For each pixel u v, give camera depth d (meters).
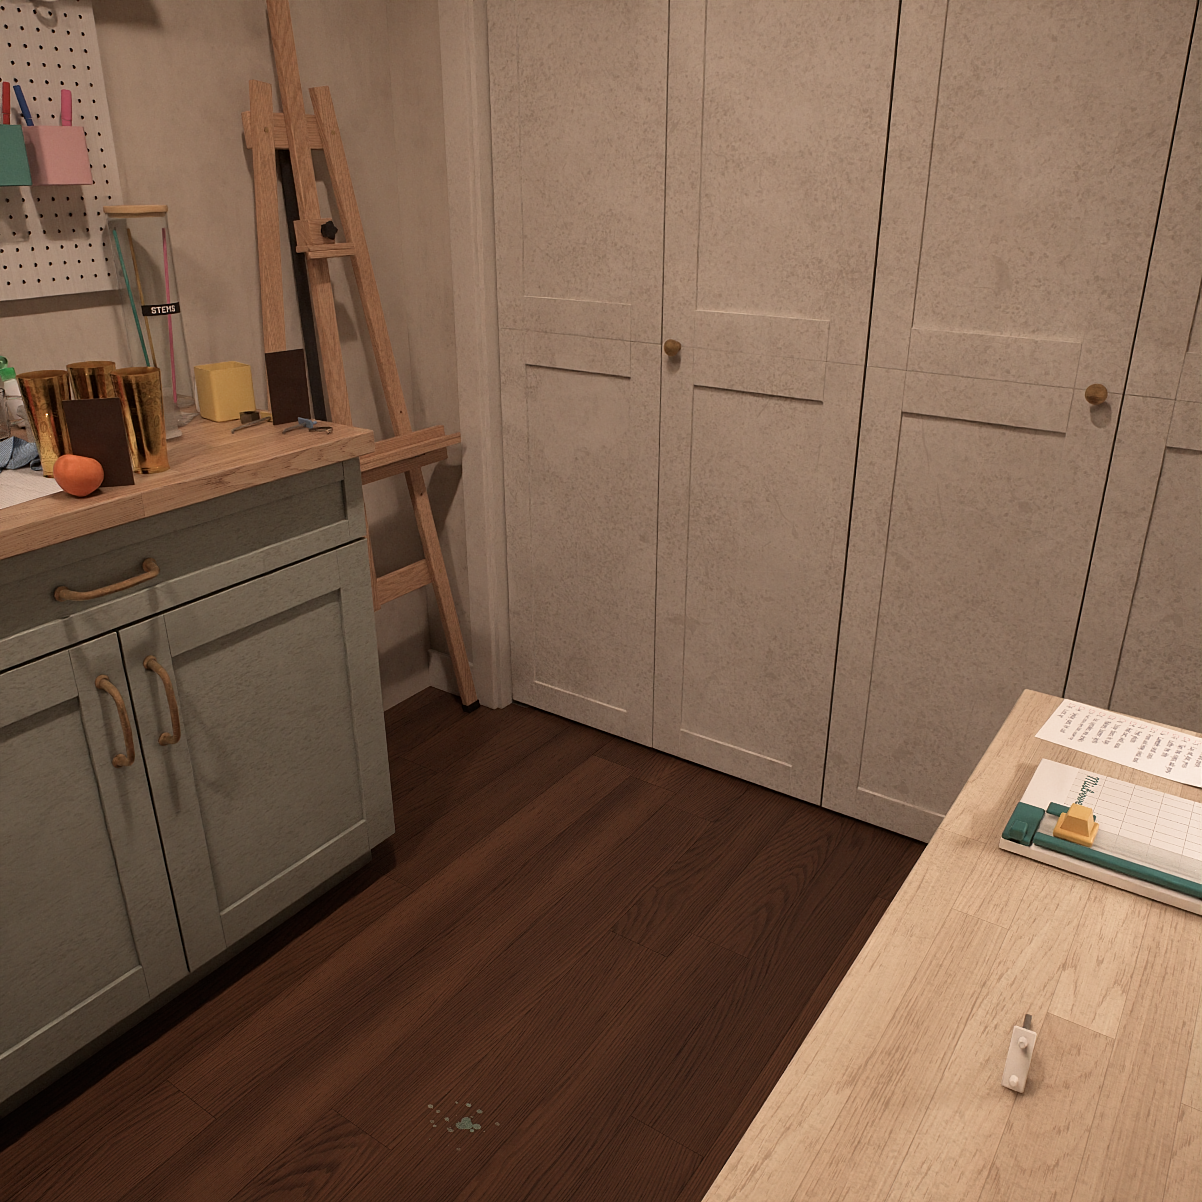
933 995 0.721
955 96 1.626
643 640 2.361
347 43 2.089
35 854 1.367
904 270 1.755
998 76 1.582
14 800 1.325
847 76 1.711
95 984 1.493
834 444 1.934
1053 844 0.851
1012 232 1.645
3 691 1.274
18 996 1.391
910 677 2.011
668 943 1.849
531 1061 1.600
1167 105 1.463
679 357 2.064
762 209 1.872
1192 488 1.616
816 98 1.751
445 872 2.037
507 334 2.296
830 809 2.215
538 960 1.808
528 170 2.132
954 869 0.853
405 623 2.642
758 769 2.292
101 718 1.398
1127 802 0.922
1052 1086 0.647
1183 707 1.732
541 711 2.650
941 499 1.858
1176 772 0.989
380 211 2.265
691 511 2.179
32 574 1.272
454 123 2.126
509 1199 1.380
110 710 1.407
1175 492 1.632
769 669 2.197
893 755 2.090
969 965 0.748
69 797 1.392
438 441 2.304
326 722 1.775
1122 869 0.823
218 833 1.627
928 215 1.710
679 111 1.893
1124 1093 0.641
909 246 1.737
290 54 1.919
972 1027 0.693
